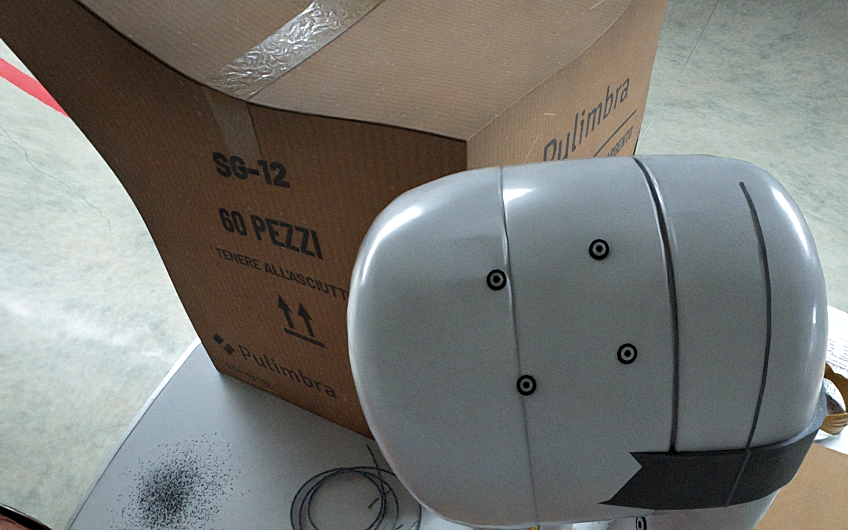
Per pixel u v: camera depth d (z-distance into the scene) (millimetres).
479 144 425
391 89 447
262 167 505
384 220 119
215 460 876
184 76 452
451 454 121
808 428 127
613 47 565
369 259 115
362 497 859
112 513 831
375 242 116
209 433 897
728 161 119
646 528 203
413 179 457
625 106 710
